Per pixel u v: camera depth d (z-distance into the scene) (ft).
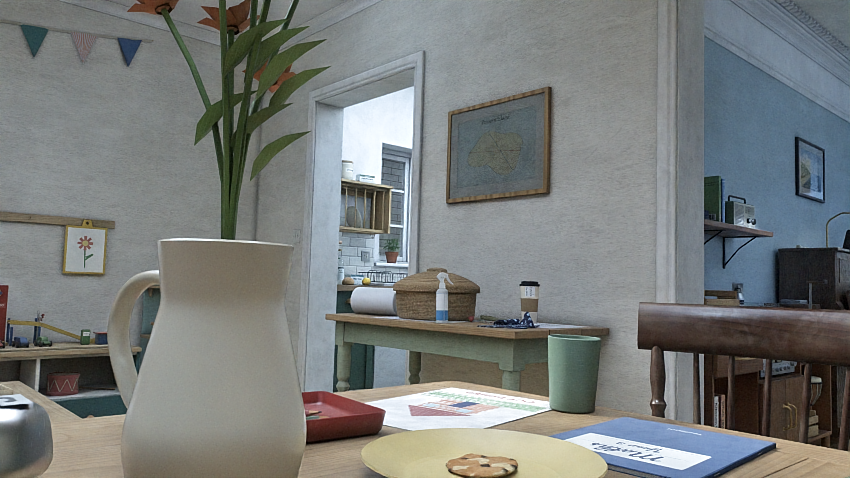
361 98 13.544
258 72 1.741
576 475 1.807
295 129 14.511
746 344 3.714
